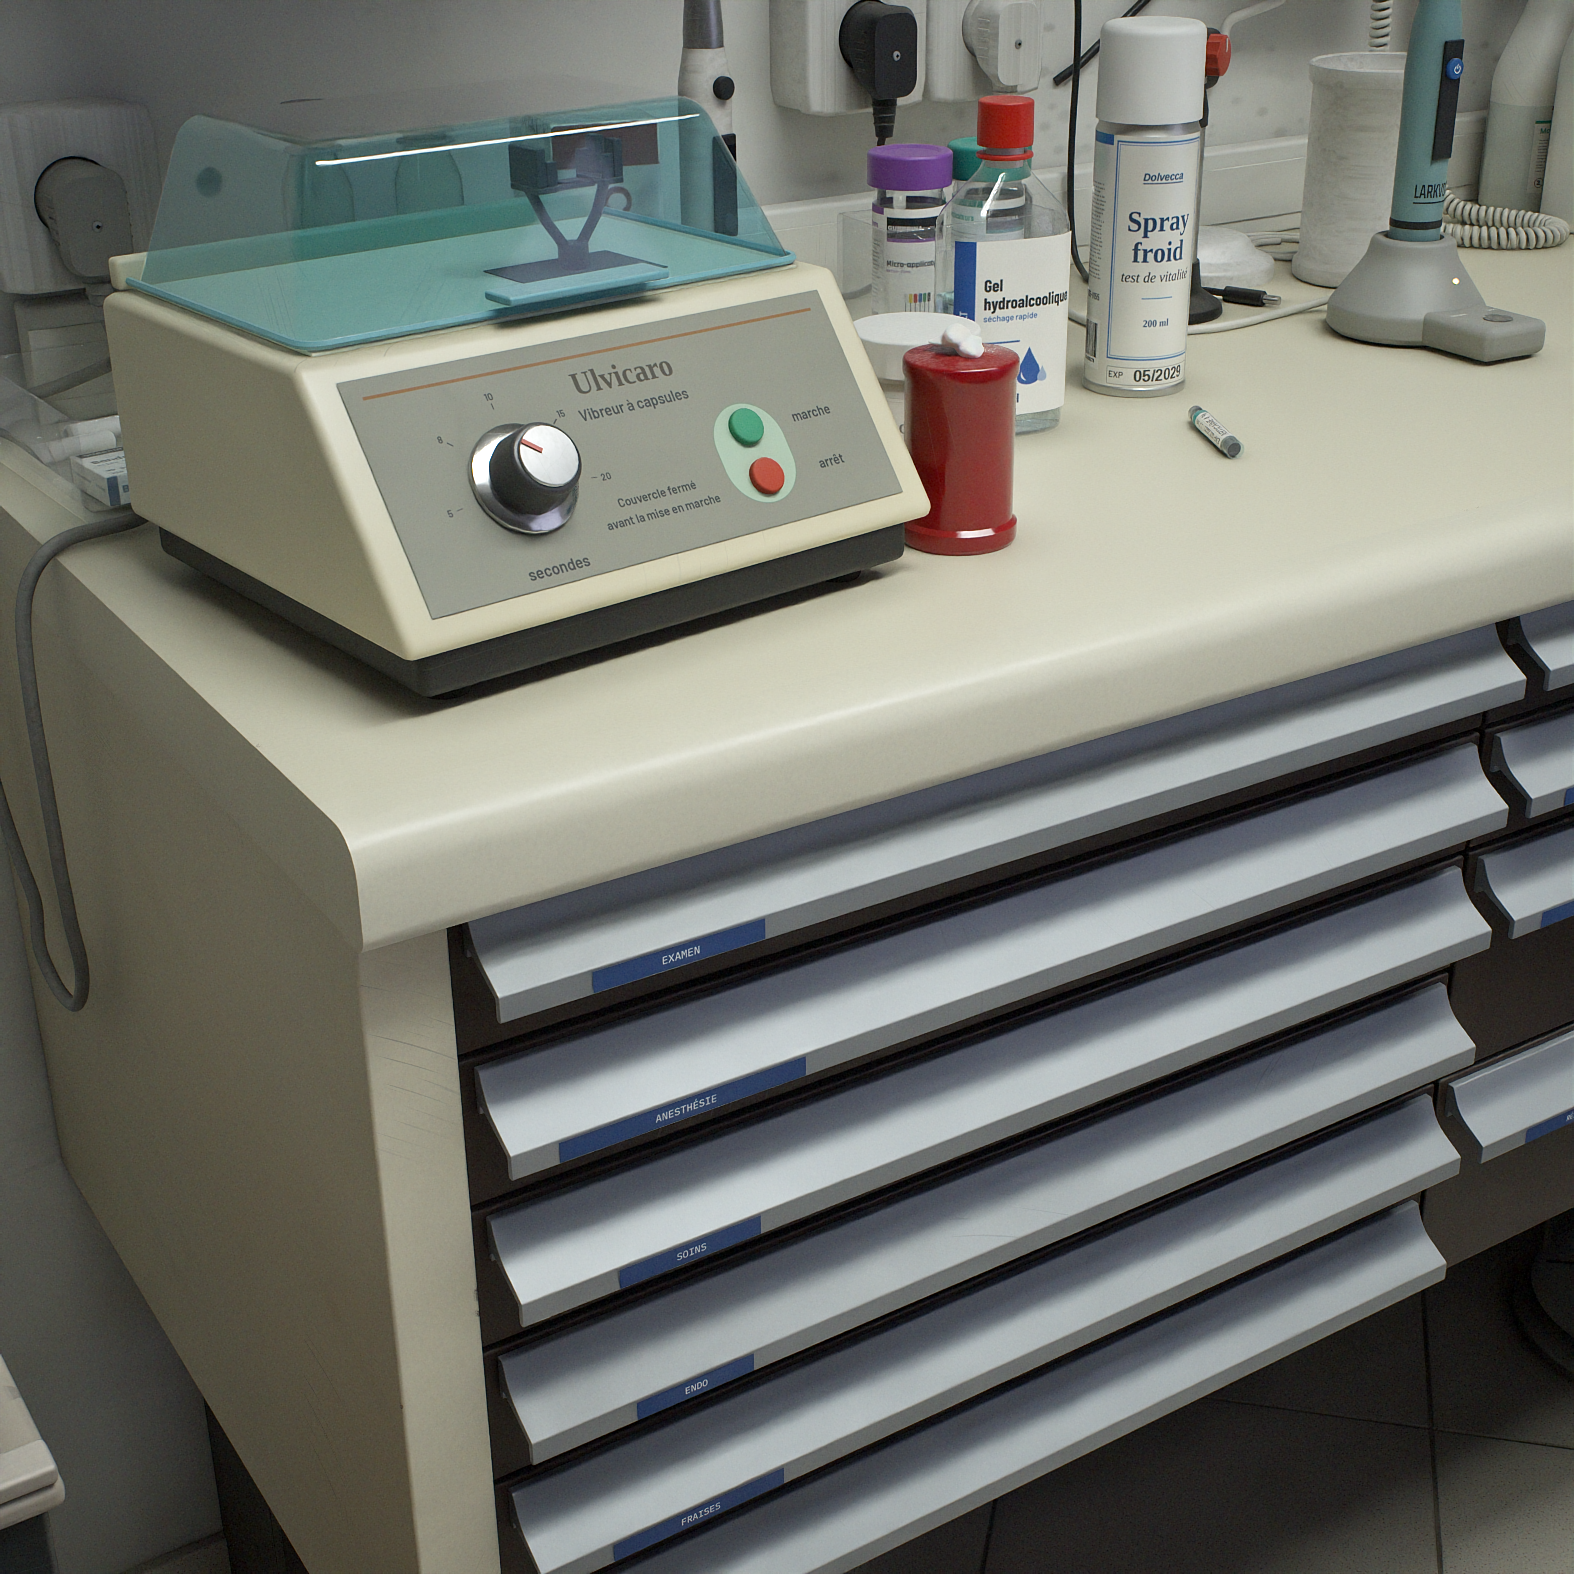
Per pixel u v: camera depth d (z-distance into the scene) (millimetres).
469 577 749
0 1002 1202
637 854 731
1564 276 1348
